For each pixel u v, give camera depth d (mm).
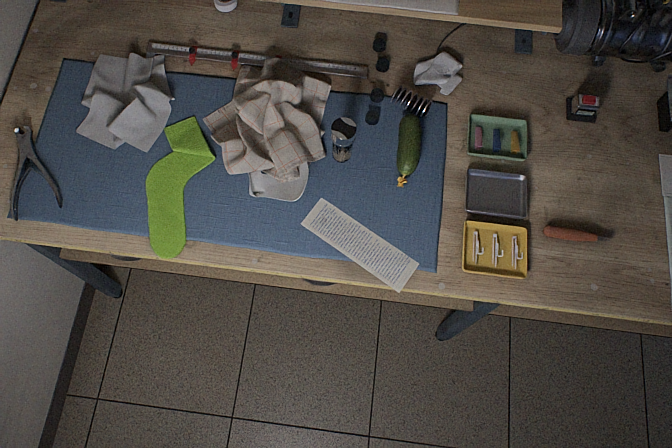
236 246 1158
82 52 1324
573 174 1223
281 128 1222
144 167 1220
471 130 1255
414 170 1196
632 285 1137
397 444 1772
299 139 1211
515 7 1156
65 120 1258
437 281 1137
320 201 1194
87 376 1837
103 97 1255
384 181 1213
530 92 1295
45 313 1625
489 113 1275
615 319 1414
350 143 1148
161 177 1208
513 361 1865
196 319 1905
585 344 1886
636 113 1278
